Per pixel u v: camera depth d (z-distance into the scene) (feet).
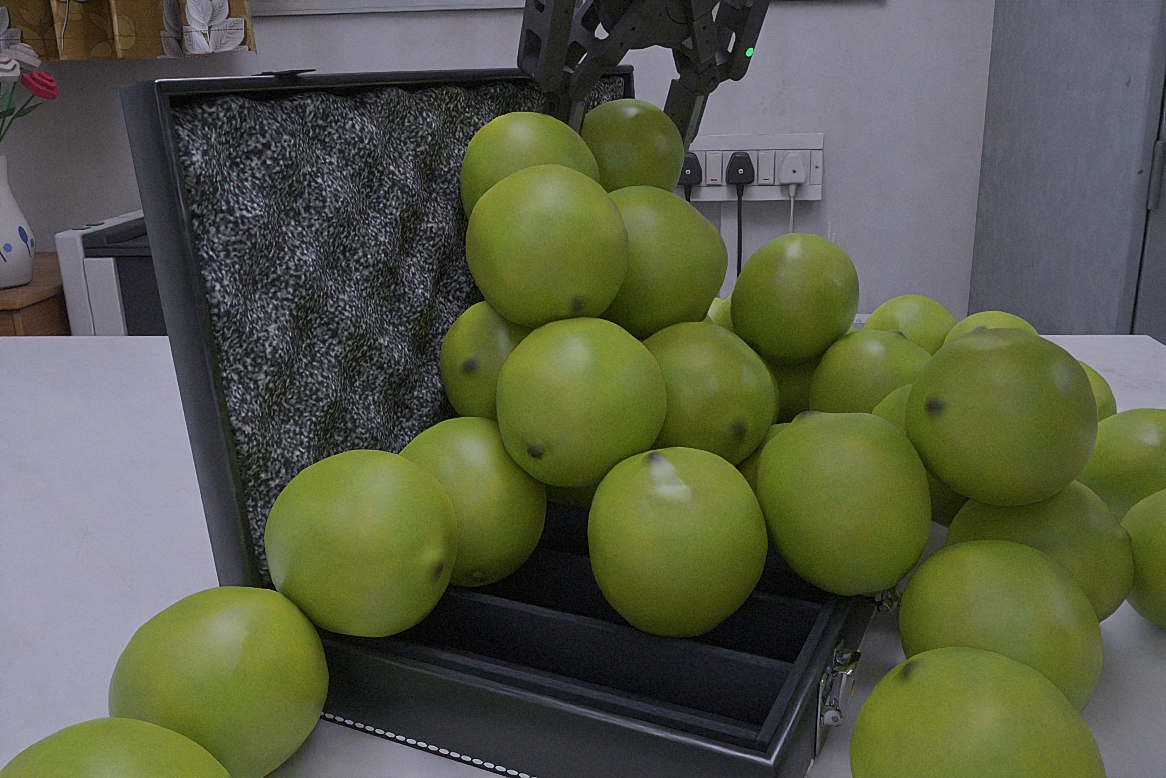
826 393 1.707
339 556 1.139
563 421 1.256
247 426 1.246
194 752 0.944
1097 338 2.881
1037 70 3.891
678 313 1.522
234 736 1.053
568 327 1.319
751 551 1.214
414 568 1.163
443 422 1.413
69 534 1.806
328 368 1.389
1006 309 4.255
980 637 1.127
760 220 4.819
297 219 1.342
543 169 1.393
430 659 1.211
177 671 1.045
